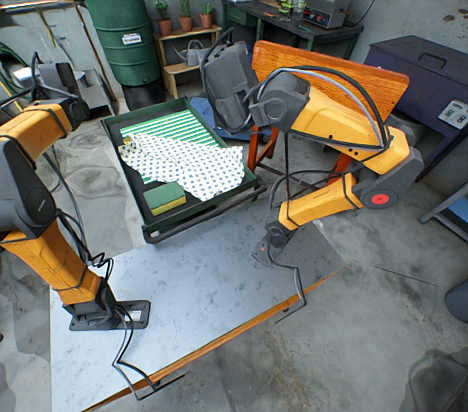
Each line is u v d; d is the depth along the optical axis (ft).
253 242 2.234
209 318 1.798
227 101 1.091
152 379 2.967
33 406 3.217
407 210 5.705
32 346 3.699
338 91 3.124
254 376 3.547
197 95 9.151
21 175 0.904
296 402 3.350
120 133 3.310
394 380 3.527
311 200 1.583
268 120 1.071
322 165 6.691
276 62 3.310
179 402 3.323
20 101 7.237
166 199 2.375
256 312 1.833
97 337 1.690
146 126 3.427
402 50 4.428
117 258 2.095
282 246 2.149
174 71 8.000
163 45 8.327
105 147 6.997
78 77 7.229
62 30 6.568
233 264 2.087
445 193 6.048
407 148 1.029
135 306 1.809
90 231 5.128
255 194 2.440
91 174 6.257
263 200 2.569
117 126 3.419
